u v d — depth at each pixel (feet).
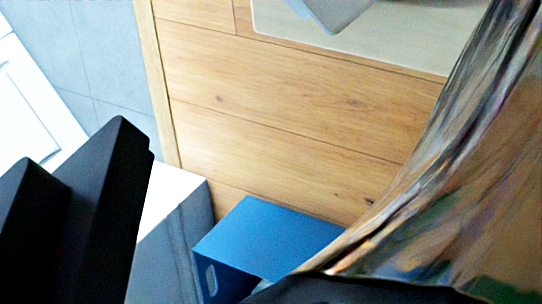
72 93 6.641
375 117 5.028
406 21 0.998
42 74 6.697
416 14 0.985
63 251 0.314
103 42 6.063
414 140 4.957
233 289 6.263
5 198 0.335
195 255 5.691
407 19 0.996
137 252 5.882
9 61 6.537
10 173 0.357
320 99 5.195
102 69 6.248
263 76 5.357
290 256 5.516
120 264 0.307
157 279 6.180
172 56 5.731
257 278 6.489
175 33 5.586
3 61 6.496
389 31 1.021
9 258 0.302
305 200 5.796
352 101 5.059
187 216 6.190
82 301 0.280
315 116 5.300
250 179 5.998
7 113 6.413
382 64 4.776
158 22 5.619
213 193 6.331
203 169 6.235
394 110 4.915
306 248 5.564
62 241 0.322
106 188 0.328
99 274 0.295
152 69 5.904
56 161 6.613
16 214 0.319
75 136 6.758
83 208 0.328
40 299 0.300
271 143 5.666
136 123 6.382
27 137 6.477
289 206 5.926
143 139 0.370
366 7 0.904
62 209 0.342
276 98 5.403
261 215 5.879
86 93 6.533
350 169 5.388
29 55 6.660
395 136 5.023
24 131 6.472
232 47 5.366
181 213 6.124
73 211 0.336
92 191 0.333
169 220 6.068
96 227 0.310
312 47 4.996
